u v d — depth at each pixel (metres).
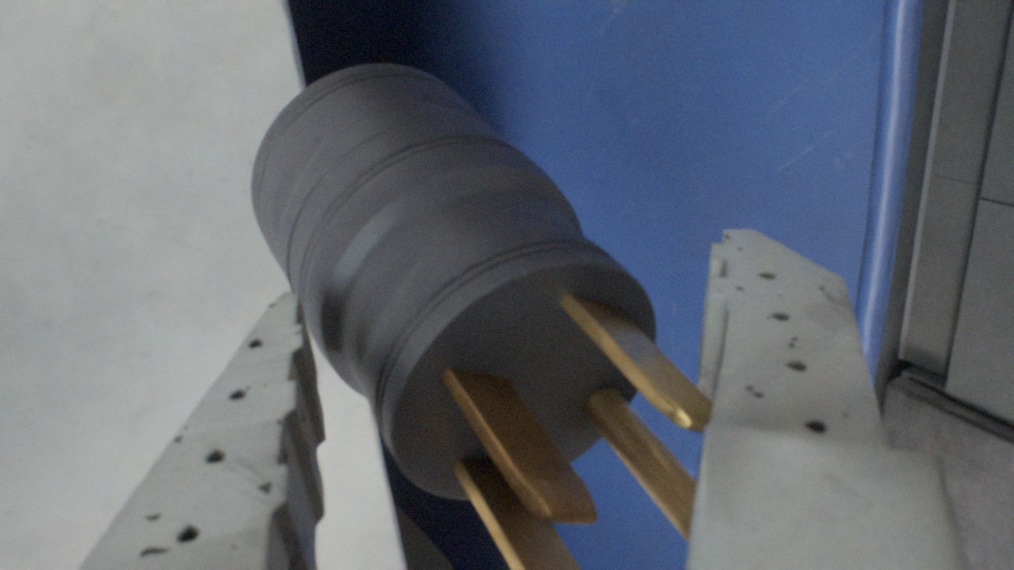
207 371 0.203
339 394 0.226
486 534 0.422
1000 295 1.520
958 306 1.673
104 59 0.167
